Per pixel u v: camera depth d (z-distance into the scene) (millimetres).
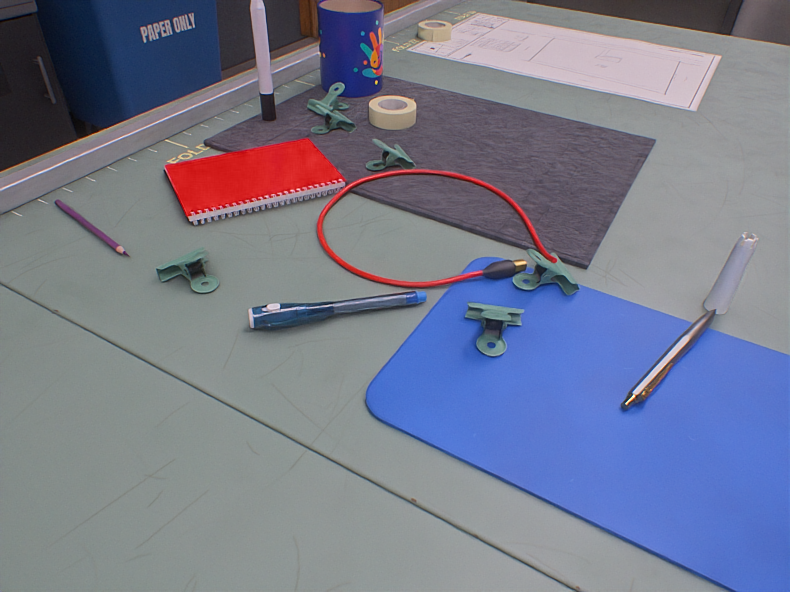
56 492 312
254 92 743
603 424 357
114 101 2312
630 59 923
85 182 567
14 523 298
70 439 339
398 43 947
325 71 739
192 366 386
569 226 528
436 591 279
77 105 2456
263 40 626
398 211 546
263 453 336
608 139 677
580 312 438
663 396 376
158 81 2386
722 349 412
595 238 515
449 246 504
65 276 454
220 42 3817
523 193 572
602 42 991
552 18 1101
